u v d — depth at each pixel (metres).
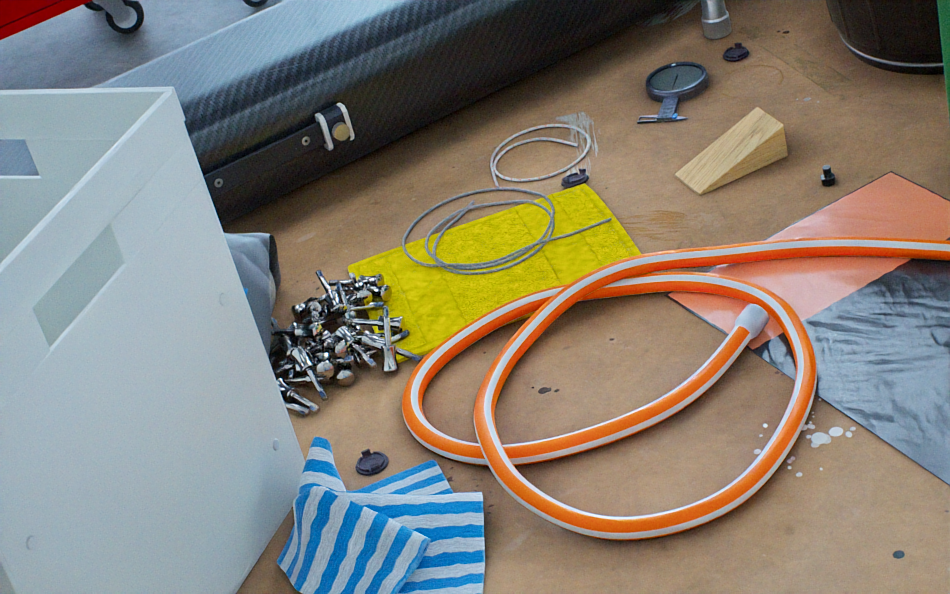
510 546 1.417
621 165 1.850
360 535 1.413
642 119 1.918
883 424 1.432
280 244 1.876
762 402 1.491
